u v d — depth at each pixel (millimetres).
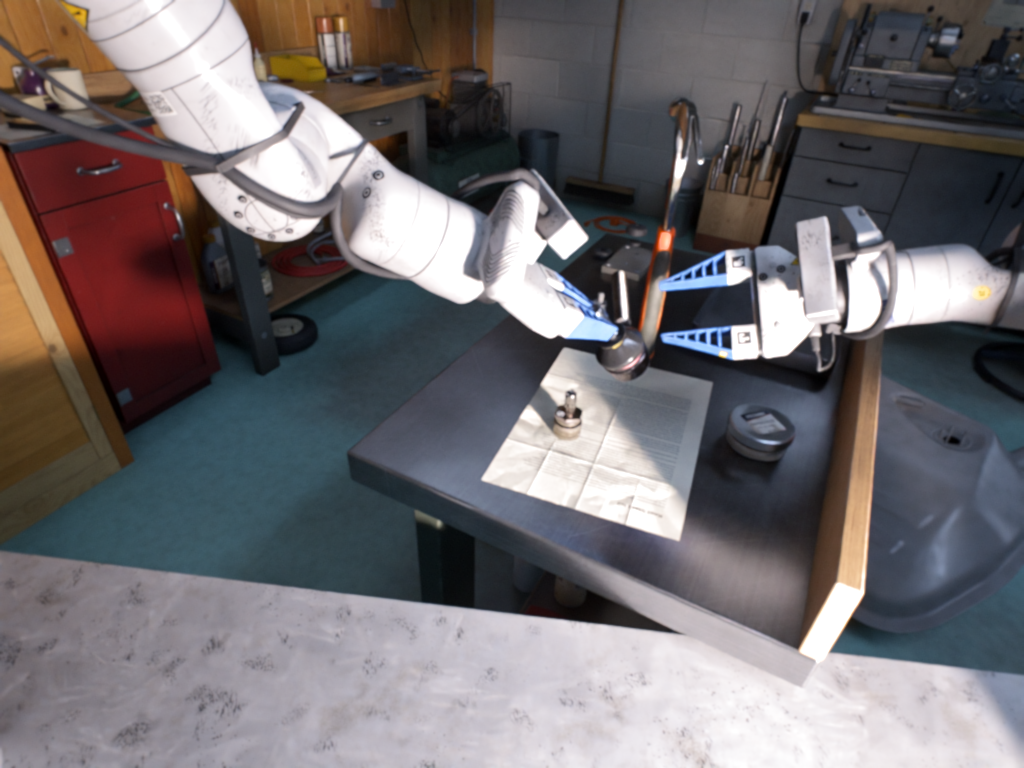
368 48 2891
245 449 1934
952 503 1389
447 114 3001
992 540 1349
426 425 722
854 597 445
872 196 2684
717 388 807
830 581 466
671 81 3413
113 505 1722
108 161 1606
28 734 476
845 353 893
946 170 2511
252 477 1833
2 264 1406
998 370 2488
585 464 675
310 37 2581
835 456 664
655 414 755
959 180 2507
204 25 306
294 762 467
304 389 2209
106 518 1682
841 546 476
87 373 1658
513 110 3948
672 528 603
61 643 538
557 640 559
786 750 486
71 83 1656
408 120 2542
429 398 766
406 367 2350
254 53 2365
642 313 829
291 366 2327
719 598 538
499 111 3363
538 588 1285
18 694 501
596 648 553
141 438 1959
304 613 572
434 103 3011
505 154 3518
